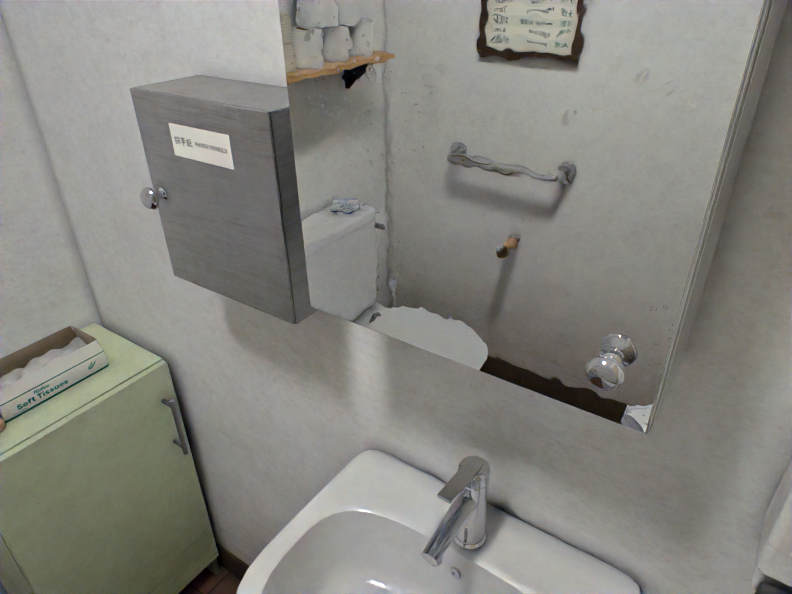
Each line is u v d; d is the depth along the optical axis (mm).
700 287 556
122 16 944
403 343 902
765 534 610
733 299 595
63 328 1434
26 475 1137
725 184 460
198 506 1574
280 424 1223
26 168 1263
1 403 1154
